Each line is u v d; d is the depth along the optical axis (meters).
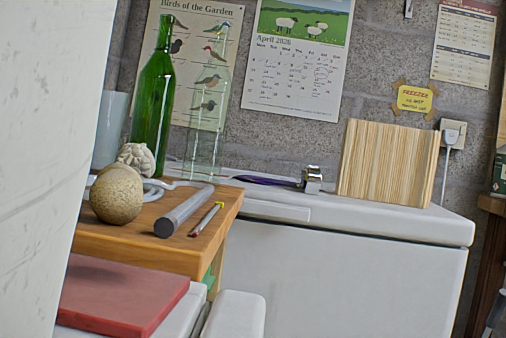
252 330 0.411
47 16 0.139
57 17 0.144
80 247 0.546
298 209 1.226
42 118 0.145
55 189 0.161
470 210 1.871
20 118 0.135
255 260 1.266
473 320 1.783
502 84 1.859
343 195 1.418
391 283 1.260
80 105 0.170
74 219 0.195
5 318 0.146
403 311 1.261
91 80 0.176
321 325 1.266
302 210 1.226
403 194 1.398
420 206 1.379
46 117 0.147
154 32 1.879
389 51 1.866
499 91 1.860
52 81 0.147
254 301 0.483
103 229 0.572
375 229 1.255
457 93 1.863
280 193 1.276
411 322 1.261
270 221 1.284
